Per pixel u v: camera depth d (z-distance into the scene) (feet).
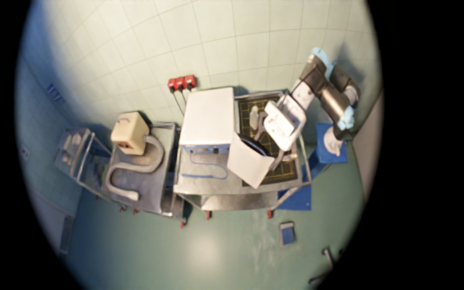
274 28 2.126
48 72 3.464
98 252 3.939
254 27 2.192
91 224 4.795
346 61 2.052
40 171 3.606
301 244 2.723
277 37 2.217
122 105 4.078
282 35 2.170
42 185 3.536
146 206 3.011
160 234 4.226
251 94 3.187
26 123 3.134
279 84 2.877
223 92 2.709
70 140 3.900
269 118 1.257
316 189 3.421
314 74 0.937
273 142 2.250
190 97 2.895
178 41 2.558
